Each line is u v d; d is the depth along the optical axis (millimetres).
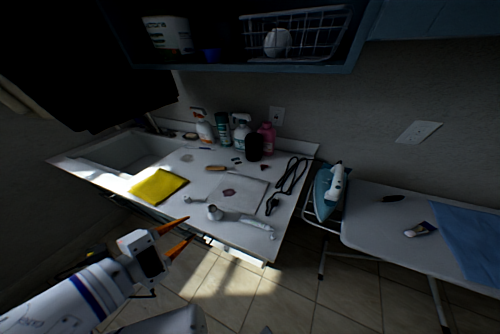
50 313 206
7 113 733
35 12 376
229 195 624
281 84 621
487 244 457
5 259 900
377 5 234
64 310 212
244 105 762
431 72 440
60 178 979
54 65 432
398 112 540
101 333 893
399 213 548
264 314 928
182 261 1171
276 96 666
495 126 472
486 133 492
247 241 483
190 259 1179
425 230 483
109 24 430
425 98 486
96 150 1022
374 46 445
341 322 889
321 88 577
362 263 1115
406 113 534
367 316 904
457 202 574
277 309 943
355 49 278
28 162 843
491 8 178
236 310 947
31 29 378
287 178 693
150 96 693
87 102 520
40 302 214
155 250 322
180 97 888
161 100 753
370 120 594
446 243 464
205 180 703
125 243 296
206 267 1133
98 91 530
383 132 608
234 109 803
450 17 193
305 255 1170
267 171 735
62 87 459
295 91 620
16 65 381
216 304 972
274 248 463
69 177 1016
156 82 702
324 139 731
